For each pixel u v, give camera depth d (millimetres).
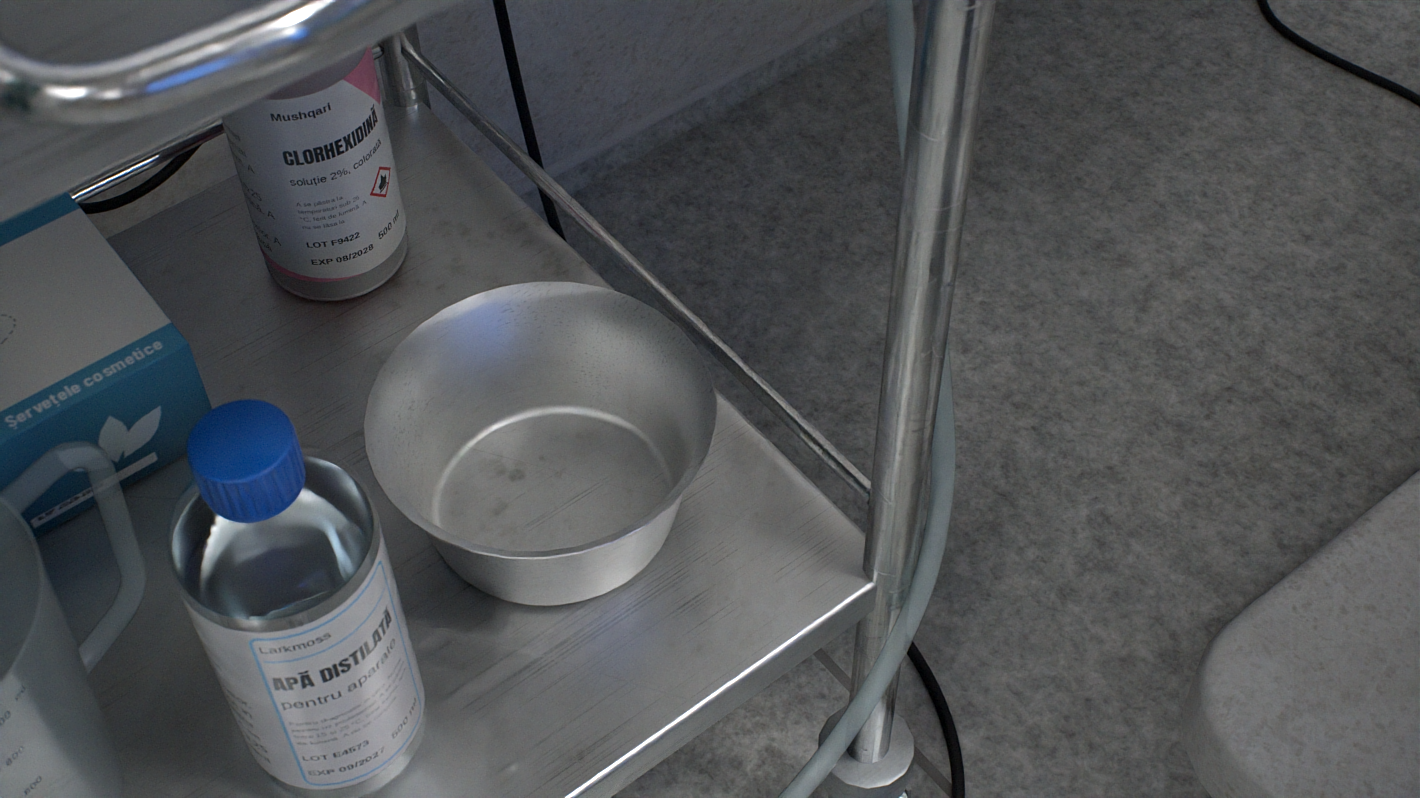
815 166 1262
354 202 791
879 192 1246
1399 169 1257
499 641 721
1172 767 970
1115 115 1293
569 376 781
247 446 551
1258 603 935
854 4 1339
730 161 1266
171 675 713
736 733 985
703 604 732
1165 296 1184
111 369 731
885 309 1178
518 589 711
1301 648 915
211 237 863
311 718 621
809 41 1329
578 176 1252
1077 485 1088
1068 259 1205
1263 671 906
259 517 559
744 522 757
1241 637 919
